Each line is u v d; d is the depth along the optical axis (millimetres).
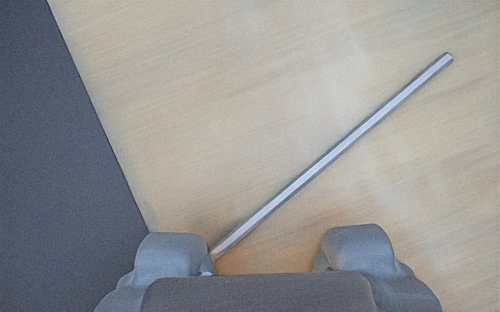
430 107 330
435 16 334
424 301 228
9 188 329
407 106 330
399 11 334
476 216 325
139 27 337
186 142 331
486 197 325
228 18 336
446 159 328
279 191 324
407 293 232
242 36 335
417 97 330
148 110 333
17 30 335
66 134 330
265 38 335
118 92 334
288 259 325
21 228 327
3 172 329
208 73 334
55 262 325
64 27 338
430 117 329
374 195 327
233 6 336
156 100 333
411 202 326
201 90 333
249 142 330
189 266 242
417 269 323
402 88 328
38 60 334
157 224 328
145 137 332
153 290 147
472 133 328
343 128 330
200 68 334
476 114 329
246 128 331
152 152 331
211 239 327
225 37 335
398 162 328
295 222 327
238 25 336
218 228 327
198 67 334
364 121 327
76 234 326
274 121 331
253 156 330
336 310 136
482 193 326
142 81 334
